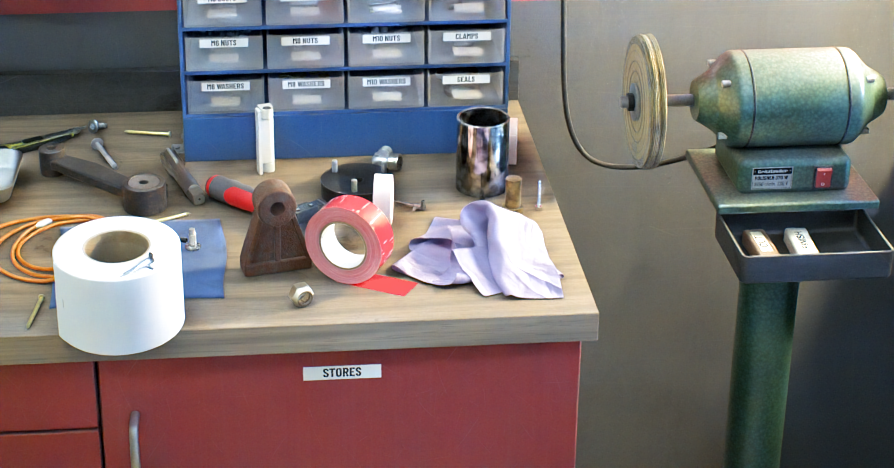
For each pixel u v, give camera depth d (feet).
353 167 7.994
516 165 8.206
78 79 8.705
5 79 8.673
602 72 9.039
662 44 9.005
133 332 6.575
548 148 9.188
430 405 7.159
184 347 6.801
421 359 7.067
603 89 9.078
